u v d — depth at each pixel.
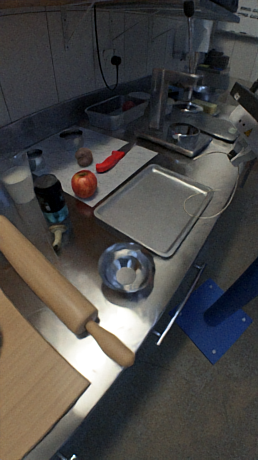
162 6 0.544
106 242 0.430
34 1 0.391
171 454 0.704
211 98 0.990
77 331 0.280
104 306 0.342
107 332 0.278
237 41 1.447
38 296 0.320
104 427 0.795
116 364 0.281
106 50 0.747
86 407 0.240
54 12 0.532
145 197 0.519
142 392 0.907
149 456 0.703
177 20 1.042
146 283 0.329
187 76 0.543
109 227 0.457
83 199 0.516
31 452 0.194
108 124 0.760
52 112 0.728
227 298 0.890
